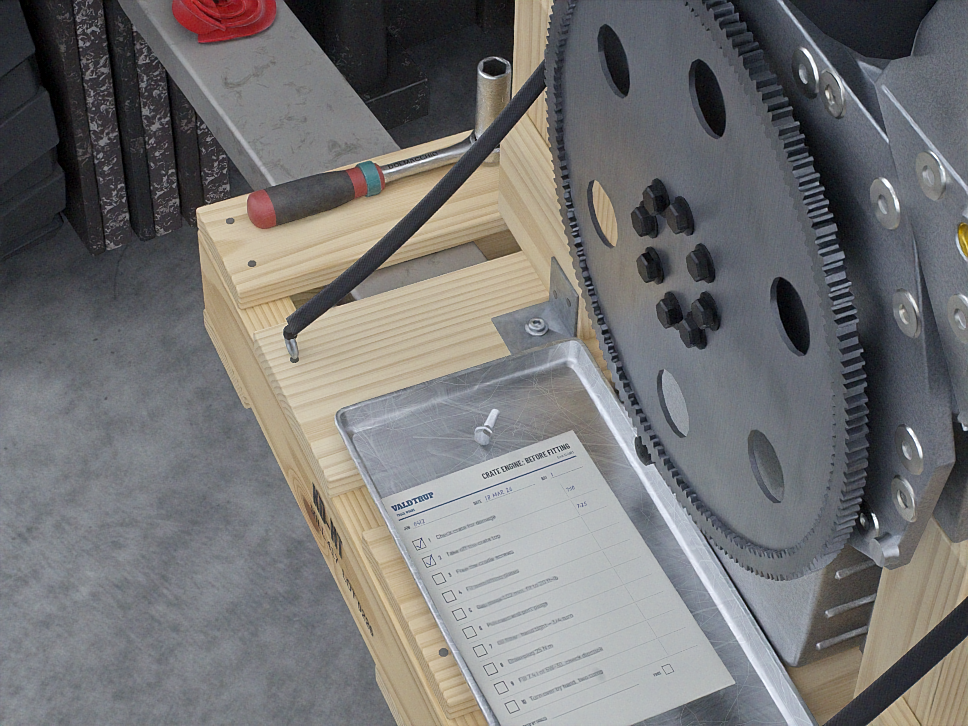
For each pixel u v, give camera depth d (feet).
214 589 7.346
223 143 6.125
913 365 3.830
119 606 7.300
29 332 8.002
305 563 7.414
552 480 5.221
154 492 7.581
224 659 7.183
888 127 3.671
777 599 4.795
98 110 7.419
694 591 5.042
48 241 8.270
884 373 3.935
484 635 4.959
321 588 7.355
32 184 7.484
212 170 7.697
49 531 7.477
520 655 4.929
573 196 4.901
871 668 4.651
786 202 3.963
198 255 8.239
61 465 7.644
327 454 5.278
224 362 5.965
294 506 7.555
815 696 4.896
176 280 8.163
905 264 3.754
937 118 3.523
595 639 4.956
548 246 5.487
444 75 8.840
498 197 5.720
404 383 5.412
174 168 7.678
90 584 7.350
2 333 7.997
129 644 7.212
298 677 7.147
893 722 4.506
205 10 6.178
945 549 4.202
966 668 4.263
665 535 5.134
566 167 4.888
